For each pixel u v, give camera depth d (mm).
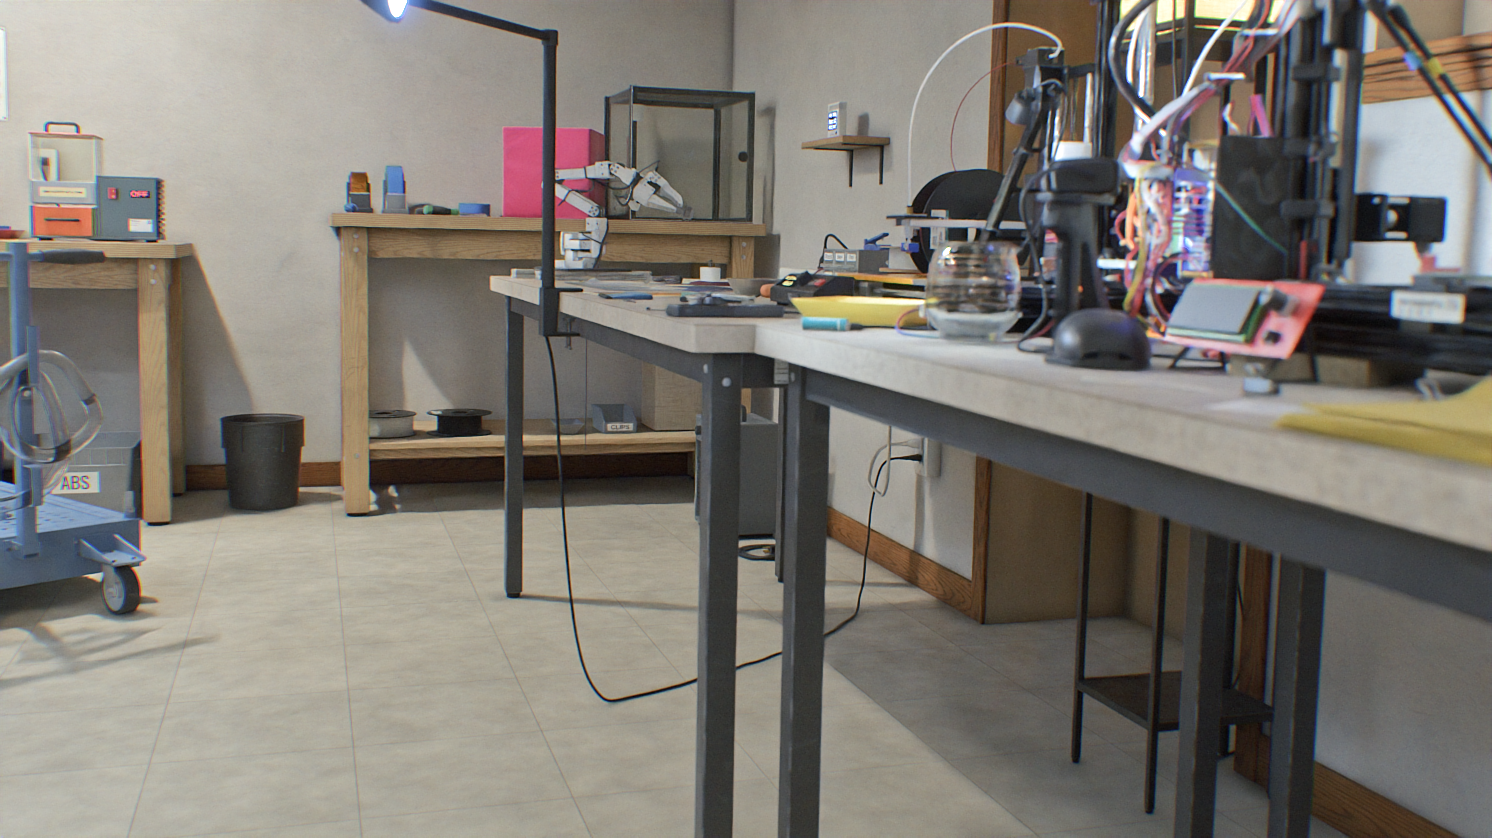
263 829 2005
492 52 4759
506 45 4771
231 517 4185
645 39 4913
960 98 3277
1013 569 3190
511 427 3279
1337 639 2092
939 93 3386
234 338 4601
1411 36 1028
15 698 2538
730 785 1674
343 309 4163
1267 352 987
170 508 4044
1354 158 1045
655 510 4442
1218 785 2252
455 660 2825
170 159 4488
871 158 3797
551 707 2555
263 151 4570
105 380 4496
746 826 2053
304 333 4666
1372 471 668
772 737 2425
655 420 4632
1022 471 3171
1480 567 656
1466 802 1862
